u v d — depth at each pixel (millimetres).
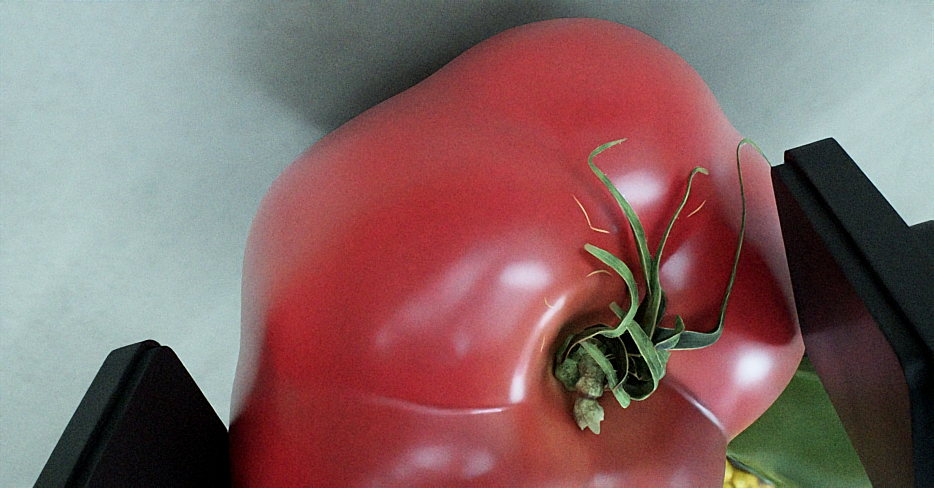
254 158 150
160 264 167
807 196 86
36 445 209
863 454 88
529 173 92
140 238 160
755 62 152
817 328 95
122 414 97
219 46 132
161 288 172
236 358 194
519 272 87
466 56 116
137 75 134
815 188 85
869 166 179
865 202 80
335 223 96
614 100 100
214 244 165
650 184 98
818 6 145
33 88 132
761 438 187
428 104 107
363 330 90
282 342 99
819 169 87
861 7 147
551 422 93
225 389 203
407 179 94
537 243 88
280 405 98
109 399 99
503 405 88
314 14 131
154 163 147
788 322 105
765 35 148
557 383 99
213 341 188
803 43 151
